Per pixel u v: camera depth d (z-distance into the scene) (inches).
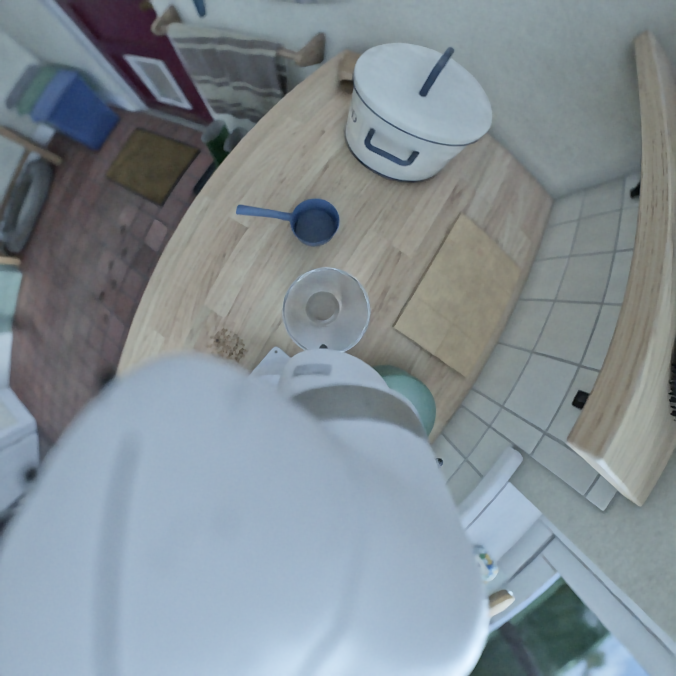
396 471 2.45
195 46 12.43
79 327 44.67
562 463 7.98
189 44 12.27
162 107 36.36
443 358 17.20
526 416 11.69
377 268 16.08
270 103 21.05
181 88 28.34
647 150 2.51
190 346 15.49
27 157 28.02
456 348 17.21
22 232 33.58
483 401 15.81
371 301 16.33
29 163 28.22
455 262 16.37
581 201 12.95
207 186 14.06
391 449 2.81
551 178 14.88
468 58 9.44
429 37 9.15
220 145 33.77
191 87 26.67
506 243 16.75
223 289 15.26
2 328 35.75
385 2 7.44
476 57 9.02
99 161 38.39
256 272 15.35
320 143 14.44
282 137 14.08
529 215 16.65
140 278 45.79
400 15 8.16
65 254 41.03
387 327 16.66
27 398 43.62
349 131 13.01
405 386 14.48
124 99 31.72
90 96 24.05
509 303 17.42
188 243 14.52
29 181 31.30
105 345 46.49
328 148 14.56
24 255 37.65
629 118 5.45
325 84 13.53
